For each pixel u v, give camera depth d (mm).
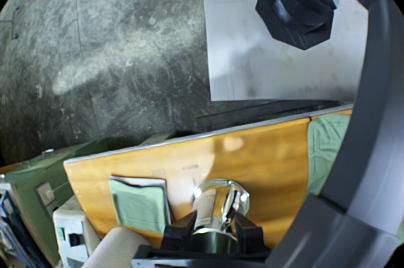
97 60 1290
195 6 1107
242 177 346
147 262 162
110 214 421
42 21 1272
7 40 1392
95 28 1230
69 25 1250
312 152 314
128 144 1411
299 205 343
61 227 438
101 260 315
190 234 237
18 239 621
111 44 1246
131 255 359
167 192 377
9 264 751
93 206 425
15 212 613
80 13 1212
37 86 1441
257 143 327
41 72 1398
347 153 59
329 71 441
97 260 313
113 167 383
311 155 316
